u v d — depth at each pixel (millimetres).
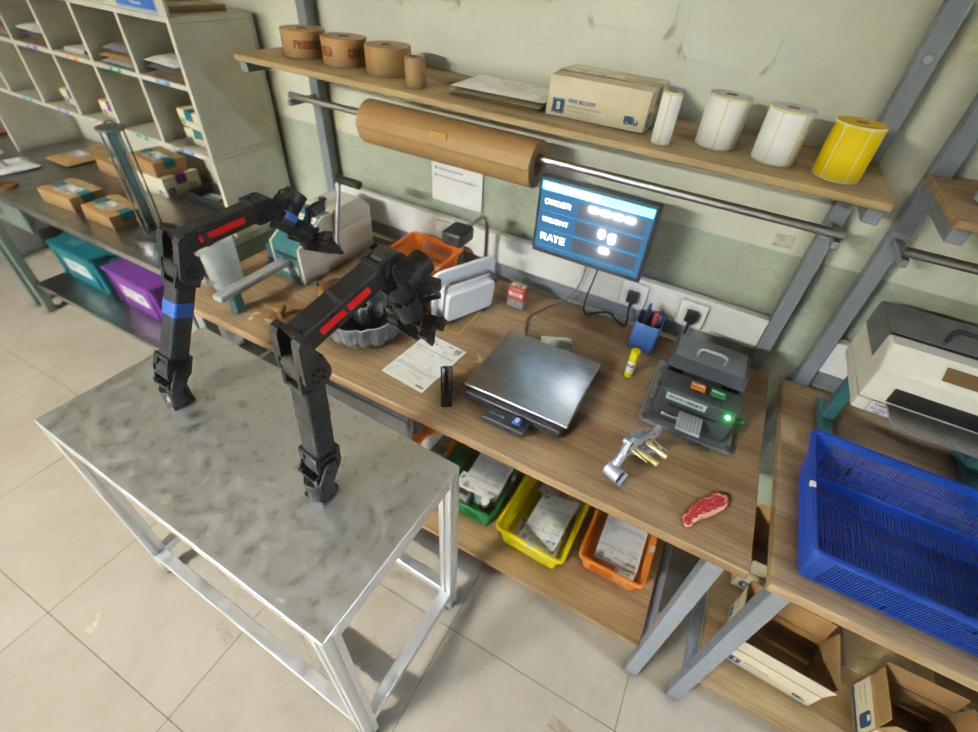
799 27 1036
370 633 1590
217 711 1401
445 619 1641
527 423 1195
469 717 1439
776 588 958
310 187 2022
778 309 1343
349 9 1494
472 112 1151
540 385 1274
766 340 1409
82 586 1628
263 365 1369
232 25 1601
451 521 1273
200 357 1373
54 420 1167
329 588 922
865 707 1327
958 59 954
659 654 1612
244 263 1691
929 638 902
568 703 1486
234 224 1162
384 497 1080
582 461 1151
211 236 1123
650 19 1151
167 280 1100
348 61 1352
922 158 1062
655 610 1567
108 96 1778
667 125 1008
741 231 1323
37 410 2169
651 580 1624
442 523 1296
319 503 1055
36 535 1745
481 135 1316
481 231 1676
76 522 1793
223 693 1435
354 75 1301
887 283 1229
